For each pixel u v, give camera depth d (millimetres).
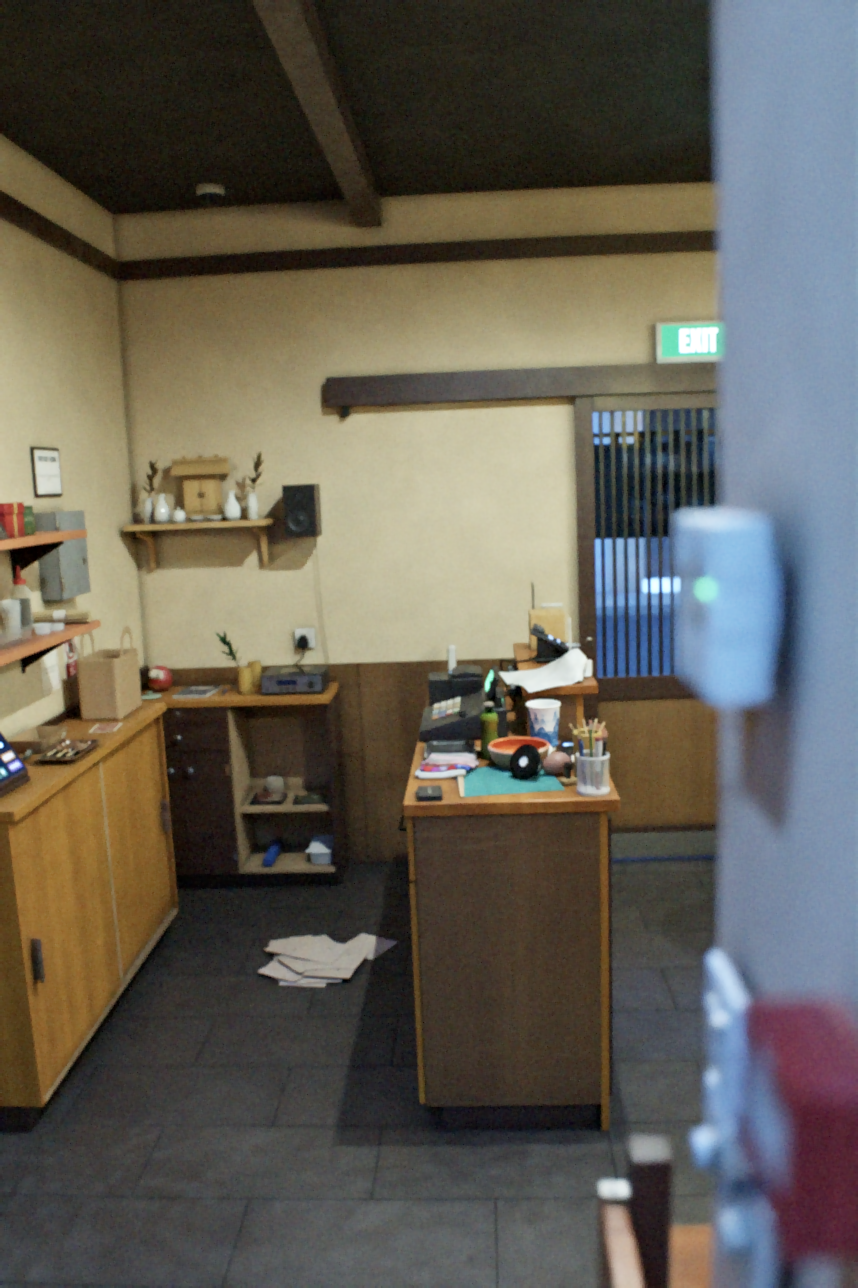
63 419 3801
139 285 4419
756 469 708
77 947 3068
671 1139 2661
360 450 4482
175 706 4343
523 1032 2679
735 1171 498
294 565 4572
